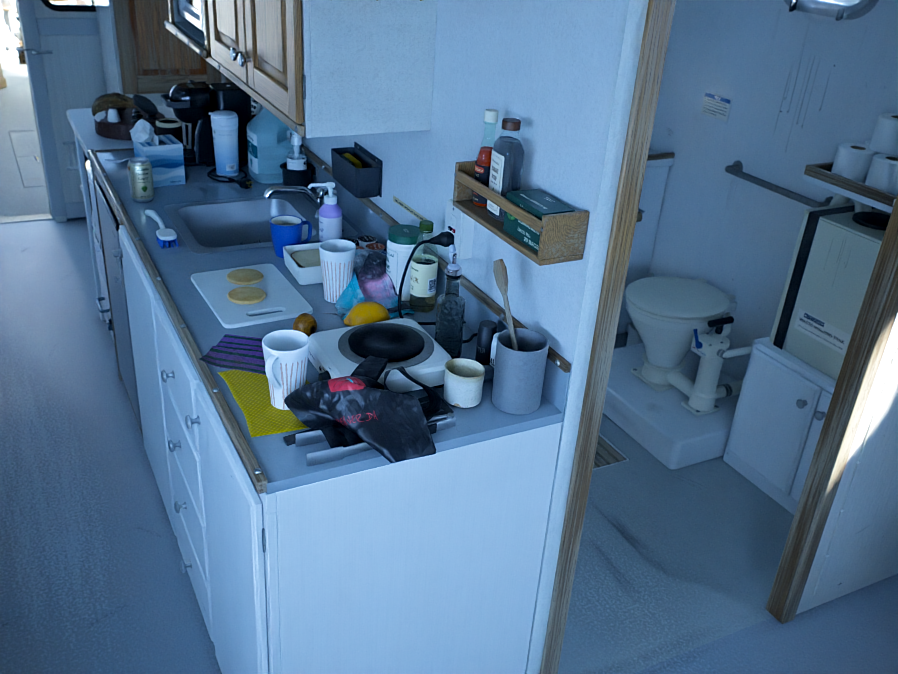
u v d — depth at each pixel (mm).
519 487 1736
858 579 2610
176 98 2797
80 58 4530
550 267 1663
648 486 3021
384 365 1675
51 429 3092
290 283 2148
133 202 2578
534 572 1881
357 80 1885
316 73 1837
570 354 1651
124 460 2959
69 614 2351
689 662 2341
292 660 1656
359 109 1916
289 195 2722
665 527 2831
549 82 1569
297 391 1582
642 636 2410
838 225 2639
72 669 2195
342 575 1617
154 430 2558
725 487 3046
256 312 1984
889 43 2696
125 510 2734
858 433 2239
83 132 3184
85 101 4630
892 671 2367
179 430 2095
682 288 3337
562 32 1511
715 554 2732
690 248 3609
